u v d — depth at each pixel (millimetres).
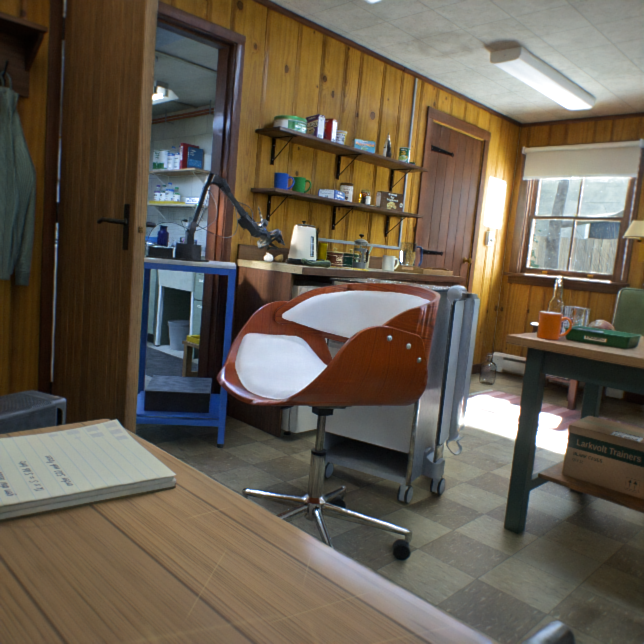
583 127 4904
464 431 3448
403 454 2596
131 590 228
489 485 2628
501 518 2292
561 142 5037
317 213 3636
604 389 4632
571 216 5041
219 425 2784
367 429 2384
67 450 347
